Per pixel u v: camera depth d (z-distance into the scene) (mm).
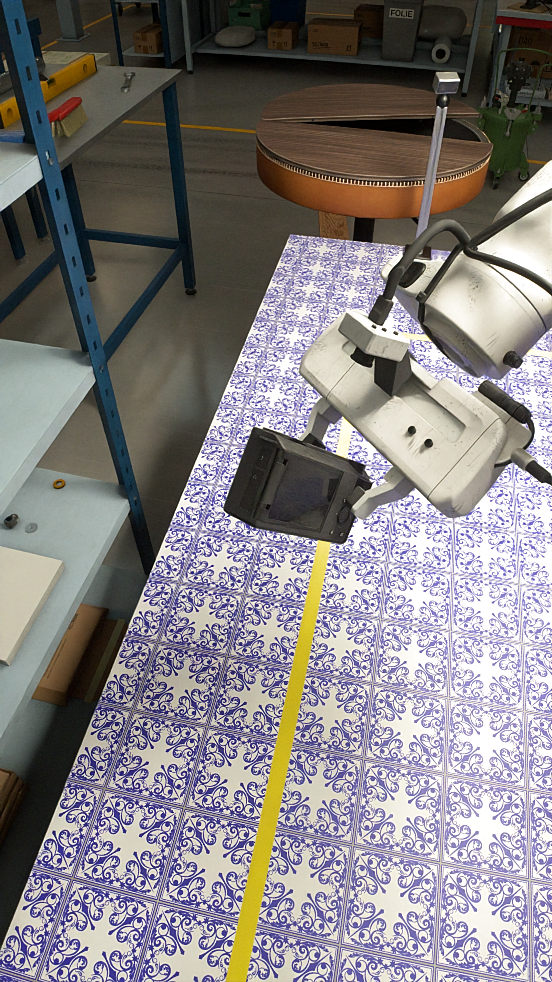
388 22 4514
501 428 411
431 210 1428
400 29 4530
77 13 5736
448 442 428
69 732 1297
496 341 431
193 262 2605
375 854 607
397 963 545
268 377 1106
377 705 710
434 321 453
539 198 401
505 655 751
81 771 659
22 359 1042
